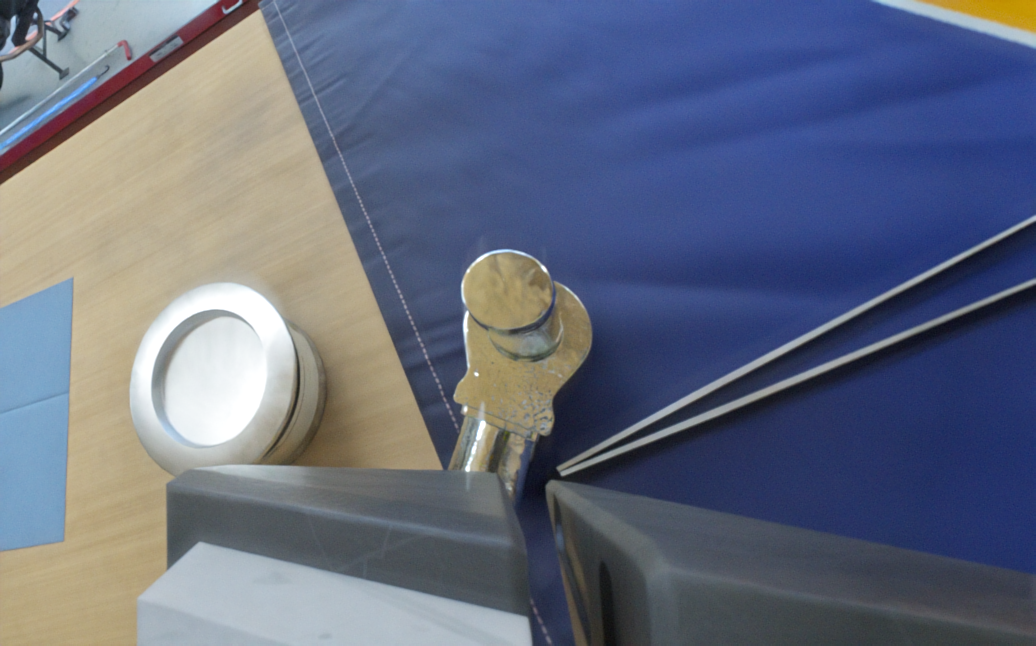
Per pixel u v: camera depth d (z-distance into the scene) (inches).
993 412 4.19
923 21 5.32
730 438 4.90
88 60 71.04
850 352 4.72
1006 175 4.63
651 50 6.58
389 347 6.90
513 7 7.83
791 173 5.41
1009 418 4.14
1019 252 4.43
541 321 3.57
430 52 8.29
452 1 8.45
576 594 2.25
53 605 8.06
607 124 6.52
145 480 8.06
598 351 5.68
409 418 6.44
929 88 5.11
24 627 8.18
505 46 7.65
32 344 10.64
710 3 6.43
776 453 4.71
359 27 9.28
